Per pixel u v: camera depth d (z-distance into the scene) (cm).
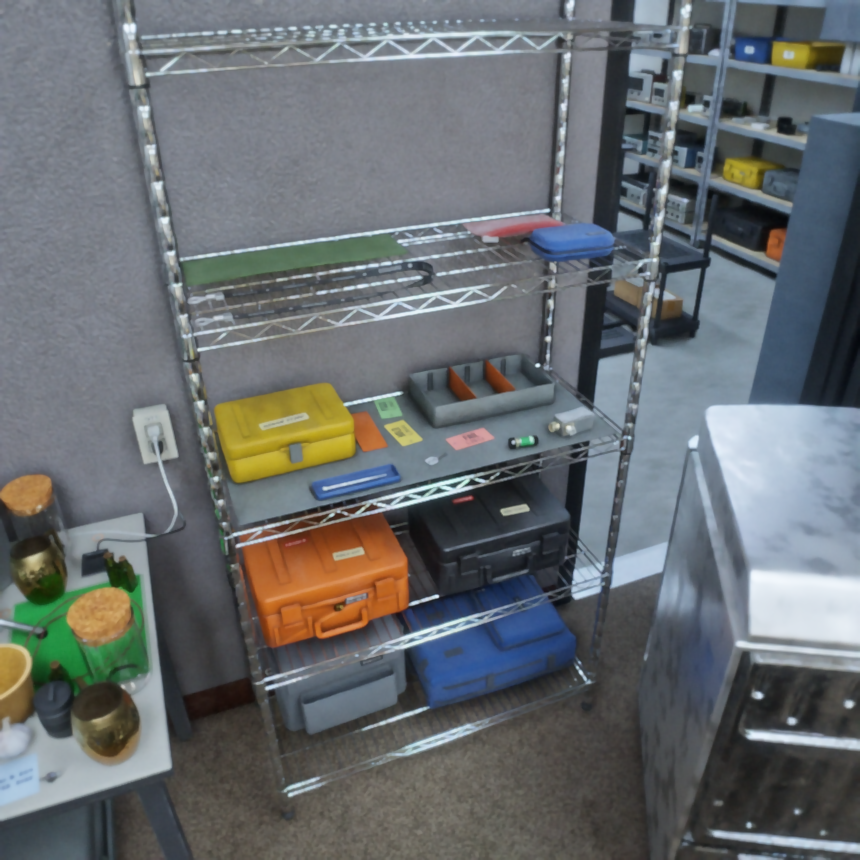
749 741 127.9
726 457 143.7
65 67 122.4
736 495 133.2
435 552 171.5
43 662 131.3
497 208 165.8
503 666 193.7
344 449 152.6
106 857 153.8
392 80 143.8
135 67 92.8
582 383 199.7
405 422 166.5
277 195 146.5
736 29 527.5
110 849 159.2
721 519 135.9
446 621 204.9
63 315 142.2
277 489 145.6
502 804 184.2
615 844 174.5
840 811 134.8
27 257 134.7
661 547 266.3
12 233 131.8
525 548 176.0
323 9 133.0
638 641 229.3
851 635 111.9
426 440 159.9
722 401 356.2
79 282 140.4
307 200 149.2
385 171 152.2
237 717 207.6
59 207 132.7
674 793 148.8
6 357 141.8
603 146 167.3
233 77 133.1
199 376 117.2
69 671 129.6
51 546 141.7
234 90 134.2
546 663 199.1
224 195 142.7
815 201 243.6
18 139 125.0
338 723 188.9
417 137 151.2
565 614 239.8
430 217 160.9
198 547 180.1
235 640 199.0
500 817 181.3
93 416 154.3
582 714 206.8
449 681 189.9
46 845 147.0
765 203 482.4
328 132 144.2
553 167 165.9
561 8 148.9
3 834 148.8
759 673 119.7
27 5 116.1
